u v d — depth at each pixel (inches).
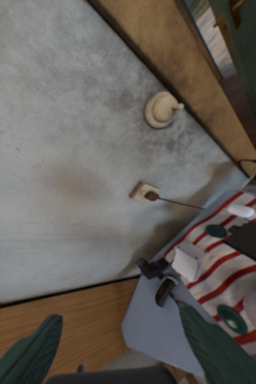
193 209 24.00
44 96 7.83
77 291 25.09
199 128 13.44
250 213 13.13
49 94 7.86
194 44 8.46
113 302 25.72
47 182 11.04
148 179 15.17
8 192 10.37
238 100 52.63
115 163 12.32
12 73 6.86
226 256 13.87
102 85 8.51
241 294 11.94
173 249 19.07
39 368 2.47
